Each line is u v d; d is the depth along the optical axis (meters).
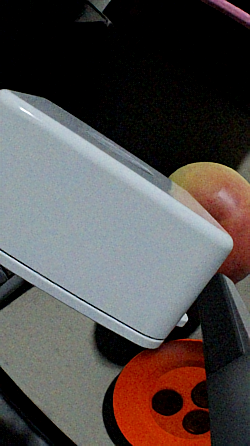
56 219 0.087
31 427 0.425
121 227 0.088
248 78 0.249
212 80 0.258
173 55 0.267
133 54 0.316
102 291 0.091
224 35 0.255
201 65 0.259
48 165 0.084
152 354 0.307
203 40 0.257
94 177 0.085
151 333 0.094
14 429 0.434
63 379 0.352
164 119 0.310
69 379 0.349
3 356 0.374
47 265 0.089
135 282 0.091
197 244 0.089
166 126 0.310
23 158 0.084
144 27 0.271
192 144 0.303
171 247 0.089
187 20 0.260
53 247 0.088
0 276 0.349
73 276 0.090
